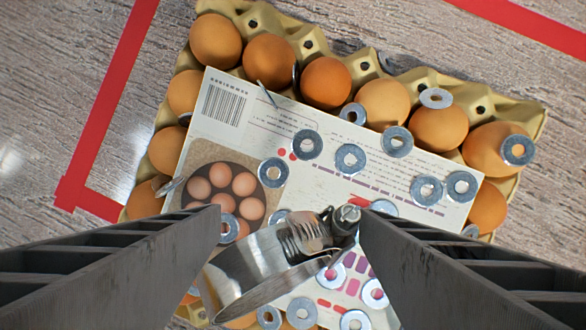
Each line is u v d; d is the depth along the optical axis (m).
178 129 0.242
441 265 0.054
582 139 0.270
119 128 0.295
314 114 0.215
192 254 0.087
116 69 0.293
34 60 0.298
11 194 0.305
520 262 0.055
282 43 0.225
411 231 0.080
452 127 0.214
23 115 0.301
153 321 0.063
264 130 0.217
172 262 0.072
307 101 0.241
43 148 0.301
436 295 0.056
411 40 0.276
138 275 0.056
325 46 0.258
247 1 0.260
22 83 0.300
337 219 0.109
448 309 0.051
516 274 0.053
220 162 0.220
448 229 0.213
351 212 0.111
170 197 0.224
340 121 0.215
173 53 0.289
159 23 0.289
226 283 0.095
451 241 0.069
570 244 0.274
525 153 0.209
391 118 0.220
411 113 0.257
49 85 0.298
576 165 0.271
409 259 0.069
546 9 0.268
